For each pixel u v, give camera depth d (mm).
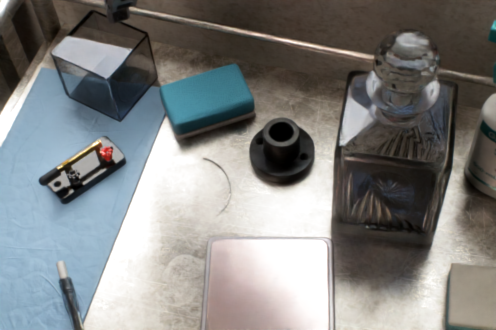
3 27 928
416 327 799
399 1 937
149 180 911
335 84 971
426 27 956
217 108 922
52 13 1029
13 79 1218
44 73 1005
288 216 875
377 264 838
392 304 813
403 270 833
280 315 796
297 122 944
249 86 977
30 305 833
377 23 976
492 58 964
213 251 839
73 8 1132
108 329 815
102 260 857
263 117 950
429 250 844
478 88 1011
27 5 1159
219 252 838
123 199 898
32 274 853
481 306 779
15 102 1012
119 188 906
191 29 1090
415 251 844
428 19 945
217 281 820
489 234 850
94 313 825
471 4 908
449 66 996
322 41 1030
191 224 876
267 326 790
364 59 917
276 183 899
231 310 802
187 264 850
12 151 942
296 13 1004
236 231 869
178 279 841
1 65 1197
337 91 965
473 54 968
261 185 899
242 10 1030
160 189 903
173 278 842
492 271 798
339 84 971
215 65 998
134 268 851
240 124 947
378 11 960
